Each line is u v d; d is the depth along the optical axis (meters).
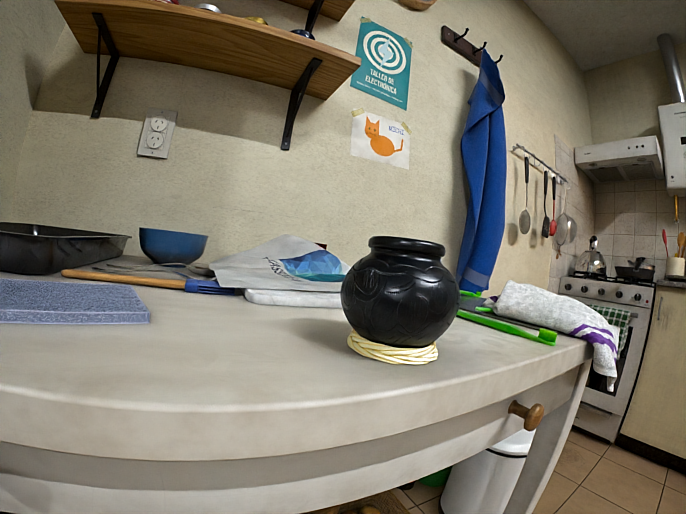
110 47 0.451
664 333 0.810
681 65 0.890
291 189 0.713
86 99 0.481
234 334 0.189
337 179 0.763
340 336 0.223
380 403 0.130
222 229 0.650
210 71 0.599
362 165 0.791
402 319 0.165
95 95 0.489
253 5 0.618
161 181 0.582
